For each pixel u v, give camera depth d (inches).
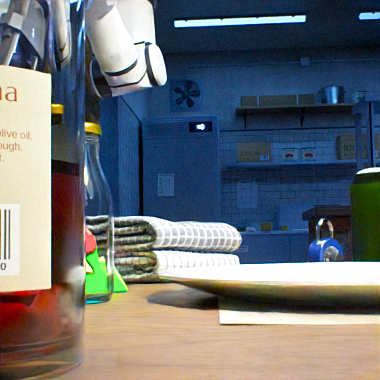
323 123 267.94
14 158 7.76
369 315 14.40
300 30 248.47
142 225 27.69
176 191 236.84
